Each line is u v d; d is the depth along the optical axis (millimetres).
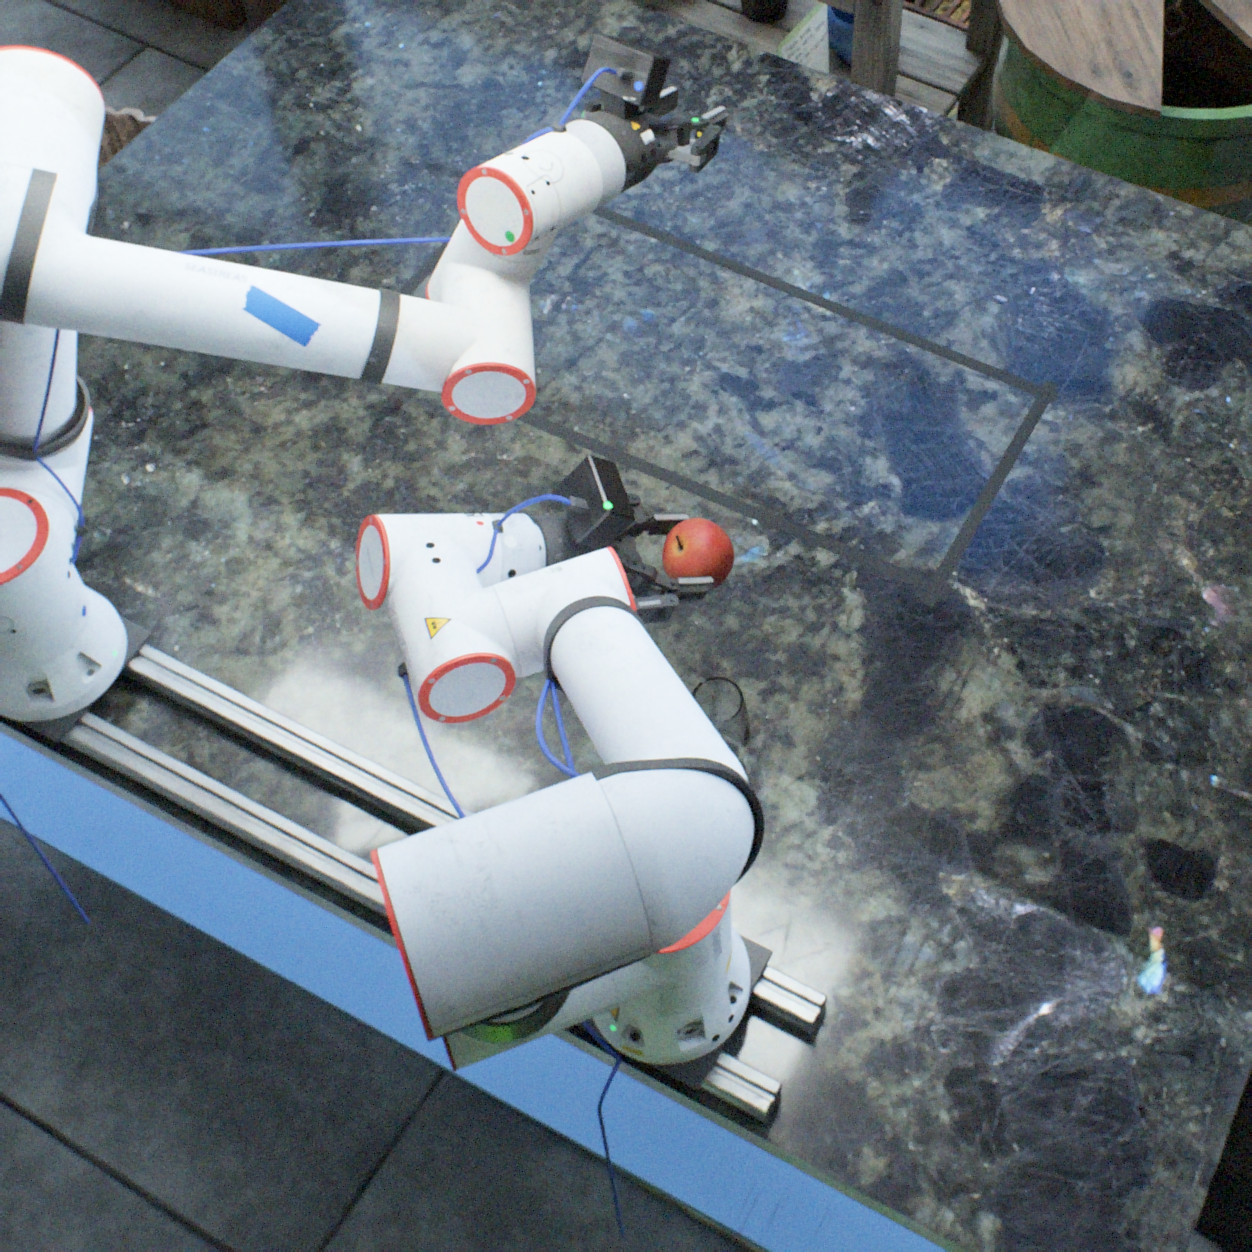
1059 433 2104
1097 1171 1582
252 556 1965
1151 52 2843
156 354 2142
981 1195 1567
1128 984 1690
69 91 1496
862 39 2913
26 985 2514
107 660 1807
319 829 1766
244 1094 2429
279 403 2101
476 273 1580
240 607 1924
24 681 1760
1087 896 1744
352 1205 2348
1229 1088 1631
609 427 2091
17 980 2519
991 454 2082
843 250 2281
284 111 2416
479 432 2082
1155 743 1851
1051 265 2274
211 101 2424
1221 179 2904
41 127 1451
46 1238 2309
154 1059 2455
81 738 1787
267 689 1862
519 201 1515
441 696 1431
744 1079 1598
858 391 2136
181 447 2056
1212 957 1708
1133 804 1806
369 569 1515
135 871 2374
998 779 1820
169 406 2093
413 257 2253
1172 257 2289
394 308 1507
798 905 1730
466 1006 1048
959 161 2390
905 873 1753
